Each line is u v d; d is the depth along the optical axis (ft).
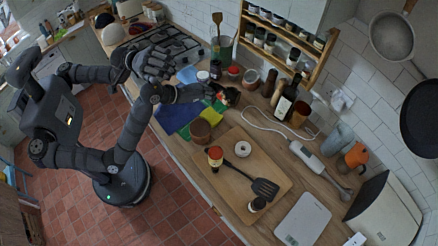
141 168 4.515
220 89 2.740
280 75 2.803
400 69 1.159
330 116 2.304
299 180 2.261
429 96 0.839
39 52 1.410
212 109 2.740
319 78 2.212
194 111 2.816
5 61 4.060
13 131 4.947
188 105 2.868
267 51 2.485
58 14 4.568
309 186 2.209
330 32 1.609
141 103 1.700
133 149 1.944
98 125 6.208
